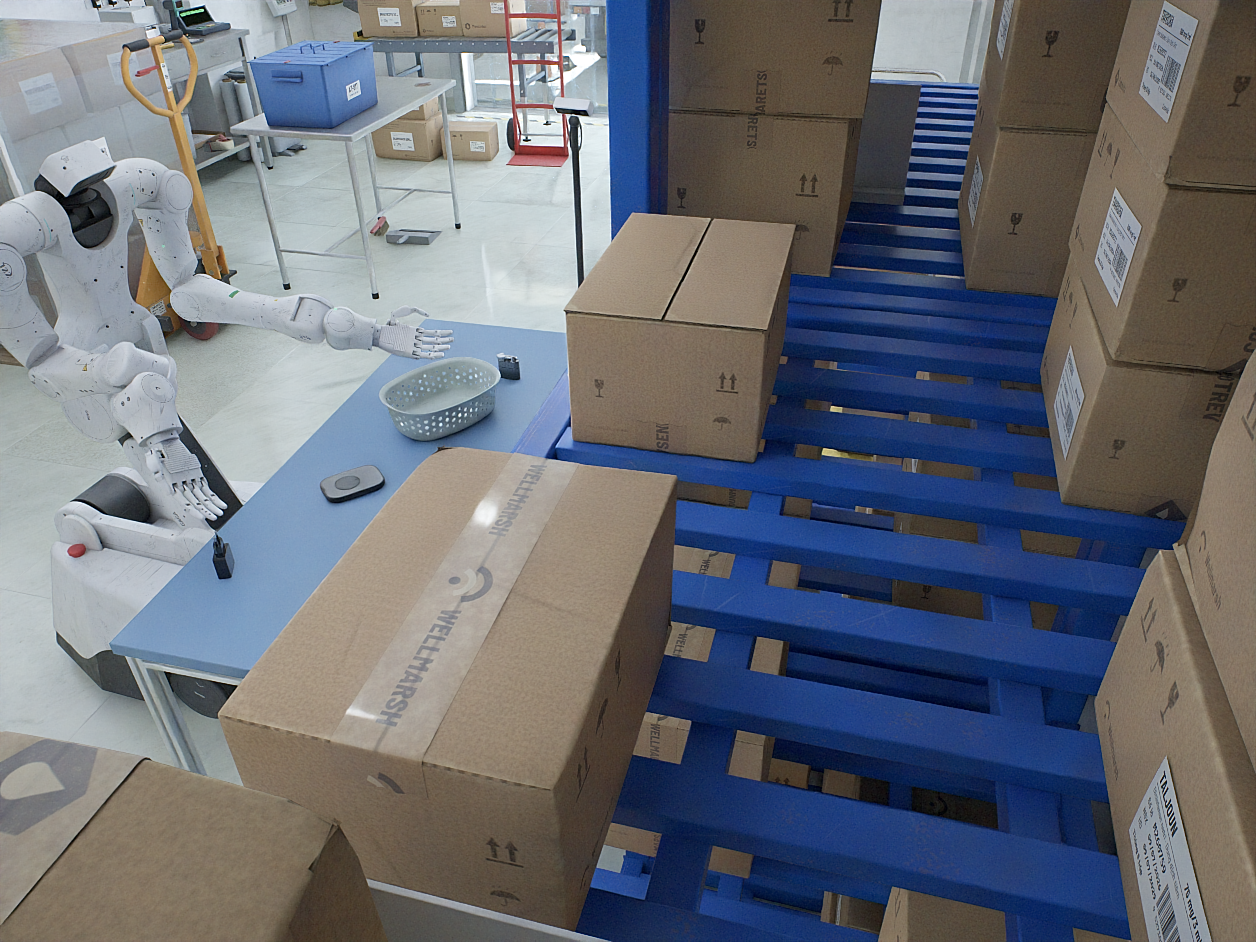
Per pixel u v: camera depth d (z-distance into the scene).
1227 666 0.446
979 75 6.172
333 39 7.378
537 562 0.536
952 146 1.712
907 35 6.329
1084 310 0.823
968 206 1.251
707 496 1.473
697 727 0.635
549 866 0.442
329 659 0.473
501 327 2.558
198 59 5.391
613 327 0.815
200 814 0.239
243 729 0.446
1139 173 0.712
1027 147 1.070
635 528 0.563
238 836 0.234
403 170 6.128
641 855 1.834
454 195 5.107
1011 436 0.896
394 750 0.426
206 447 3.376
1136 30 0.758
